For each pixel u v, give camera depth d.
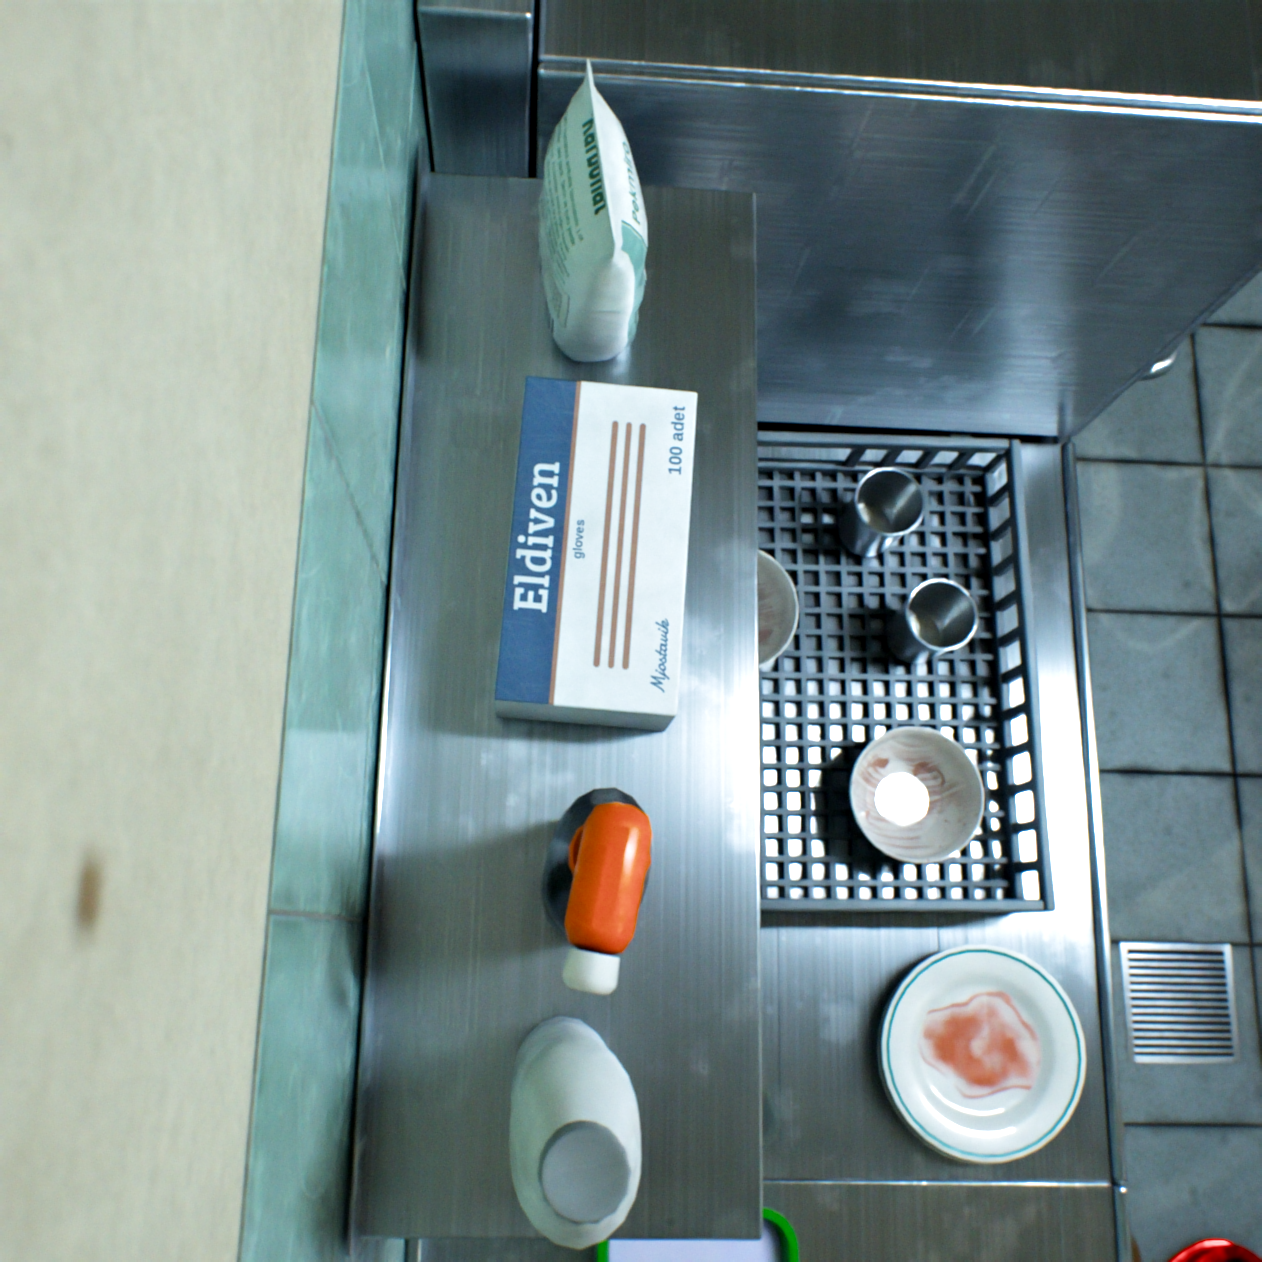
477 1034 0.770
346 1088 0.693
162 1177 0.336
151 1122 0.324
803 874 1.346
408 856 0.792
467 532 0.846
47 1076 0.250
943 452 1.475
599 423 0.805
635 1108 0.594
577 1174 0.514
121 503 0.282
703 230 0.913
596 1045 0.606
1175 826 2.293
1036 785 1.287
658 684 0.767
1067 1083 1.286
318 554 0.537
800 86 0.884
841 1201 1.271
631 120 0.918
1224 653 2.381
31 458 0.231
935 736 1.325
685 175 0.983
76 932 0.264
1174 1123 2.169
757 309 1.190
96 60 0.256
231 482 0.383
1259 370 2.530
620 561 0.784
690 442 0.807
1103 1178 1.295
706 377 0.886
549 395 0.807
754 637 0.843
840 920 1.337
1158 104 0.906
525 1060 0.673
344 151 0.563
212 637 0.367
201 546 0.351
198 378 0.342
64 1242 0.263
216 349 0.359
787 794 1.353
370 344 0.674
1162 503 2.444
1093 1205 1.288
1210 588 2.409
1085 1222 1.284
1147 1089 2.178
